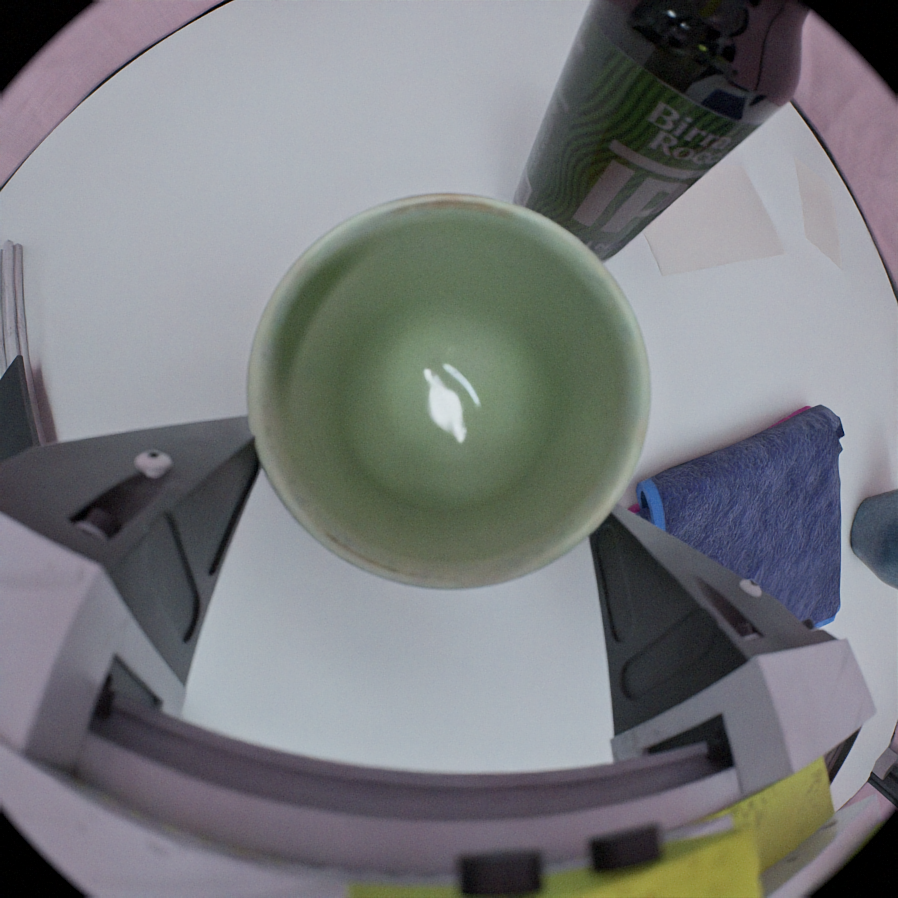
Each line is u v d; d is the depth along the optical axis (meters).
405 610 0.189
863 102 0.102
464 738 0.195
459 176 0.176
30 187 0.162
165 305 0.177
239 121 0.170
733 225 0.180
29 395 0.169
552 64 0.171
